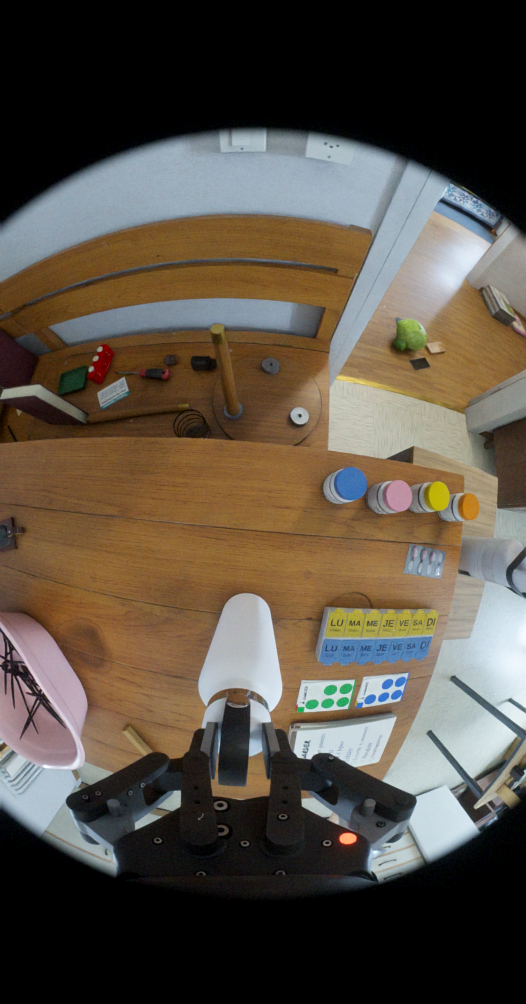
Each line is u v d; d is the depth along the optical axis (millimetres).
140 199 217
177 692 379
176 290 490
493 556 355
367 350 1144
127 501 382
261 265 418
